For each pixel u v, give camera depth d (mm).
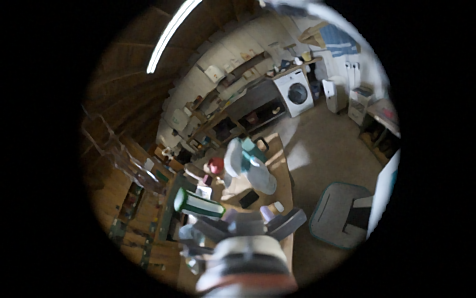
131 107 682
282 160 374
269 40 903
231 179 504
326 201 318
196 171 592
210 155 2931
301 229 388
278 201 236
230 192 440
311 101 1201
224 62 1424
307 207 530
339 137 632
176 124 2498
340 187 283
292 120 1525
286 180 299
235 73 1612
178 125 2521
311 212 456
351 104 396
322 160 724
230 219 107
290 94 1205
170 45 477
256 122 1971
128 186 542
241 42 1035
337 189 297
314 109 1228
